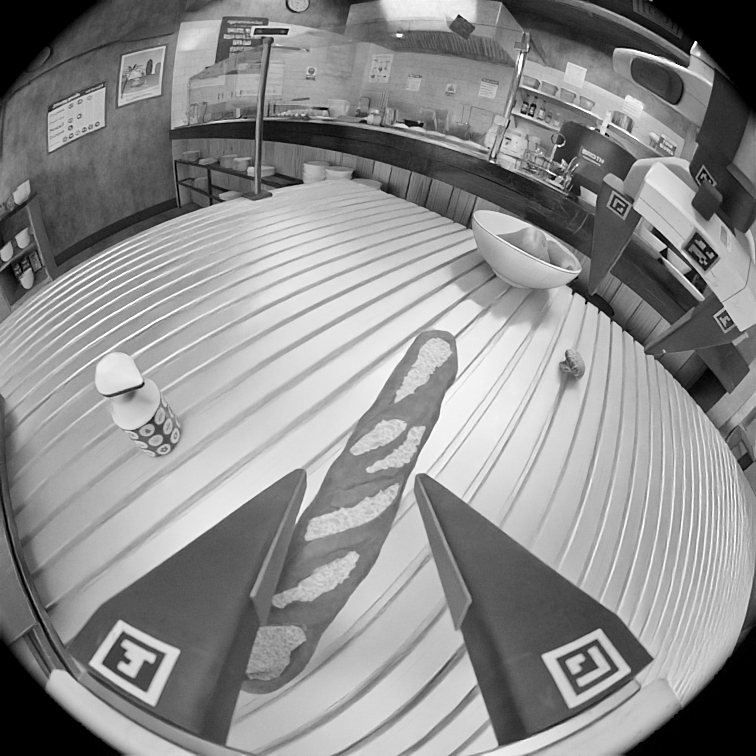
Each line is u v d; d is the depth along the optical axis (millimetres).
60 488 153
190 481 207
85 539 136
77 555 122
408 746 76
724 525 192
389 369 326
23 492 123
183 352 299
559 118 1772
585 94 1382
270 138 1049
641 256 475
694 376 573
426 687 129
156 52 839
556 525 226
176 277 384
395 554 200
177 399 254
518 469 265
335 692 115
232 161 1374
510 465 267
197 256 430
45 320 276
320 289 405
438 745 75
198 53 1172
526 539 216
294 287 400
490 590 59
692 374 578
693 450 314
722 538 175
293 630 88
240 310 353
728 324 90
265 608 61
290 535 100
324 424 269
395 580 186
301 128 920
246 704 91
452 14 1028
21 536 91
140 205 1970
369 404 292
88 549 132
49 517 130
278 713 92
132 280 373
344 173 1026
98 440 206
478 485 261
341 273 449
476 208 896
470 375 340
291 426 268
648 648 100
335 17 1614
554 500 245
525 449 282
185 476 208
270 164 1413
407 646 156
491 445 280
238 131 1144
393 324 378
